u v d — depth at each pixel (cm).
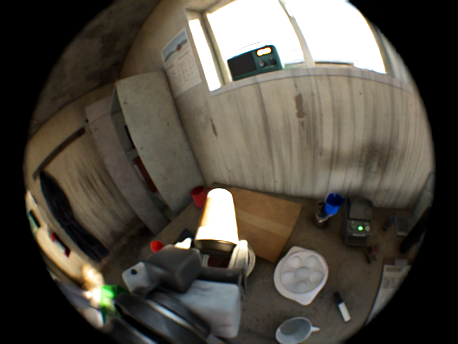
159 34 40.9
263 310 21.0
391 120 14.9
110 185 125.8
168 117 68.1
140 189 113.0
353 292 12.1
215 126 63.4
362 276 14.3
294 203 54.2
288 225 45.7
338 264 23.8
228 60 42.0
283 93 37.5
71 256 47.6
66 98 39.3
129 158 95.4
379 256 14.6
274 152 53.2
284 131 45.6
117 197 134.6
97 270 81.1
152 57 55.6
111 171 86.5
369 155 27.3
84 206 89.6
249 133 55.1
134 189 107.5
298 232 41.7
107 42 29.1
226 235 16.0
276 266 33.4
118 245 127.0
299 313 16.1
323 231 37.2
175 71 54.8
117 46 43.6
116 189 133.5
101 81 77.1
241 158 65.5
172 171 75.3
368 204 26.6
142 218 114.6
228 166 74.2
